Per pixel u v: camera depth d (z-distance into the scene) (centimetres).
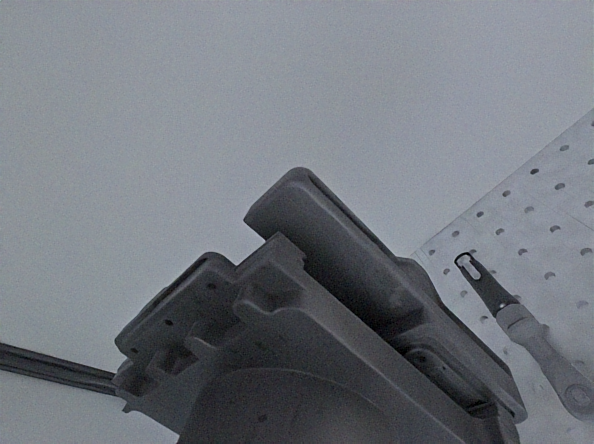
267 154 46.8
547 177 51.5
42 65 36.4
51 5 33.7
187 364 8.7
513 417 9.9
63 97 38.5
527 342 40.0
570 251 44.3
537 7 41.7
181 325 8.5
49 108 38.9
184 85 39.9
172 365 9.1
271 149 46.4
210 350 8.0
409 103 46.1
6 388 56.8
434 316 8.8
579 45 45.5
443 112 47.7
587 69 47.7
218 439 6.8
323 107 44.3
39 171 42.8
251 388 7.6
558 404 37.7
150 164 44.7
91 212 47.2
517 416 9.9
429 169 52.9
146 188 46.6
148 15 35.5
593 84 49.2
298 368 7.7
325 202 8.0
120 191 46.2
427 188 55.0
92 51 36.4
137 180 45.7
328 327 6.9
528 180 53.5
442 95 46.2
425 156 51.4
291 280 7.0
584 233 44.1
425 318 8.7
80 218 47.5
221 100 41.6
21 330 57.5
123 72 38.1
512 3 41.0
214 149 45.1
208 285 7.7
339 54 40.9
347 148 48.4
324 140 47.0
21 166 42.0
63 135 40.8
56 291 54.0
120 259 52.6
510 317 42.2
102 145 42.3
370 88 44.0
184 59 38.4
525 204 52.0
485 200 57.5
